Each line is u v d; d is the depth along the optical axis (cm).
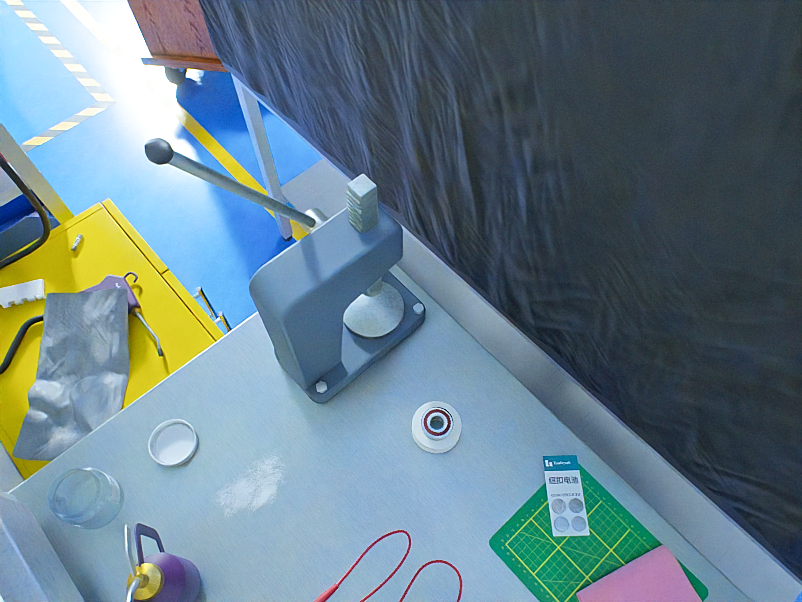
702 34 51.5
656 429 96.9
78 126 232.6
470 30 72.0
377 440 89.6
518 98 73.4
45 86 242.5
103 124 233.0
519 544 82.7
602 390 101.7
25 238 143.7
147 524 84.2
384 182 115.7
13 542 71.2
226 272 202.2
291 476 87.2
